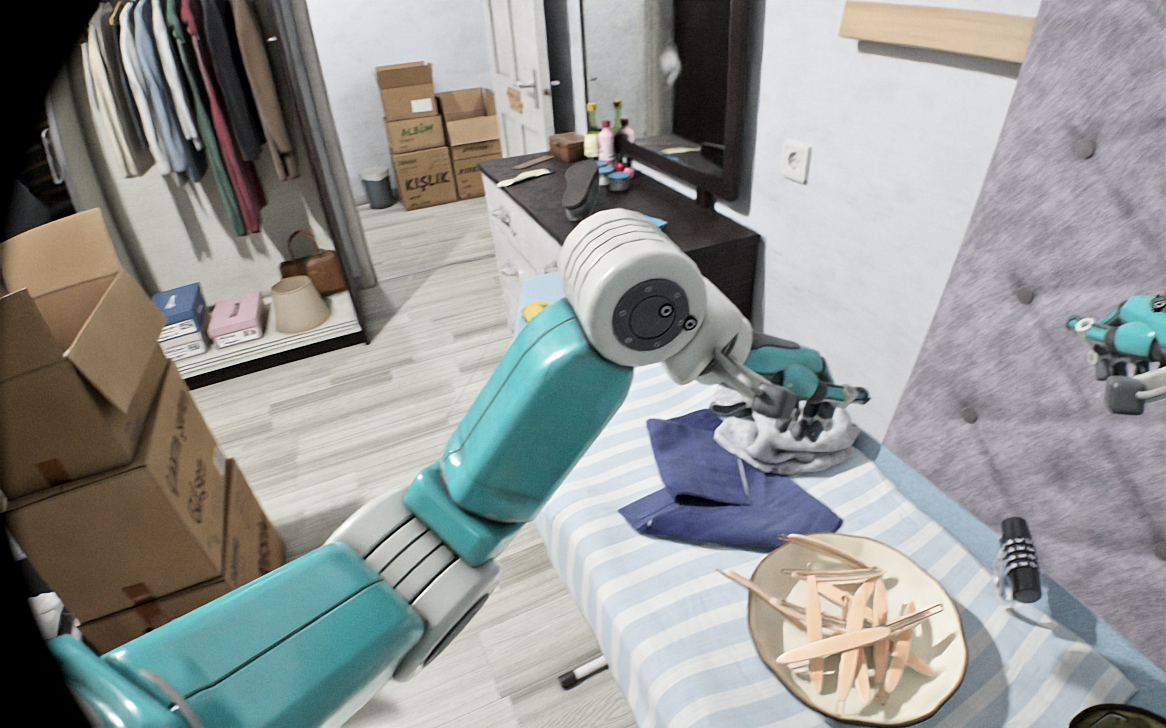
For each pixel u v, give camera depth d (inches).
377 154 160.94
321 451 77.34
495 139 160.94
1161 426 23.39
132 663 5.95
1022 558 17.74
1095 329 11.51
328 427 81.60
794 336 57.50
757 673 17.78
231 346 93.72
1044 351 27.98
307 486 71.80
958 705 16.47
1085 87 23.81
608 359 10.05
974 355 31.45
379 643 8.87
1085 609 18.81
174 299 90.96
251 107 86.23
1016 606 19.11
